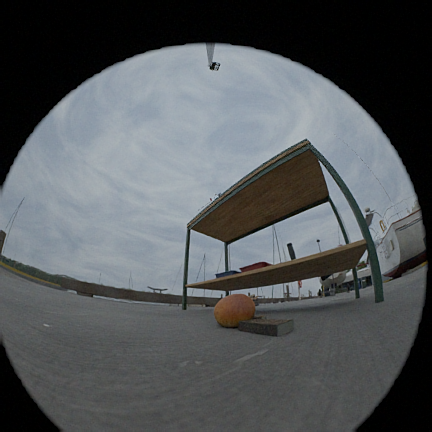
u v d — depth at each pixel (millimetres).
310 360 77
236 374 83
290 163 552
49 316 104
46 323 76
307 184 666
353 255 334
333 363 55
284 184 725
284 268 536
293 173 617
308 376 55
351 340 74
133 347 124
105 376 52
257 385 63
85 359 60
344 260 399
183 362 106
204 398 53
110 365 69
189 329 277
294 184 702
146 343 149
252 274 649
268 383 62
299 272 611
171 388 61
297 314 428
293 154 471
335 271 600
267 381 65
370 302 211
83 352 69
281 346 133
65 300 353
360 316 137
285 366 81
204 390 62
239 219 1190
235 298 318
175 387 63
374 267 190
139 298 1747
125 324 243
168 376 76
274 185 753
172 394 54
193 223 1256
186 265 1219
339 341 88
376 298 169
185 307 1118
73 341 79
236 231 1403
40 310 101
